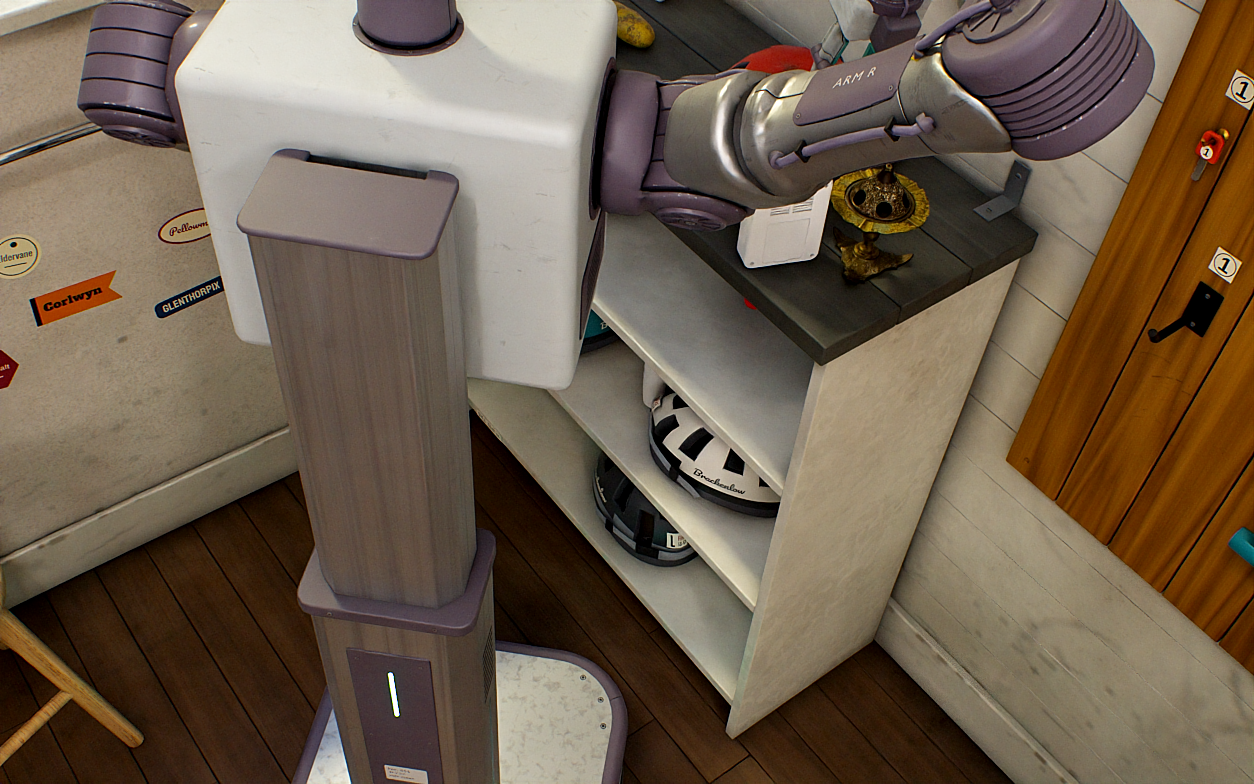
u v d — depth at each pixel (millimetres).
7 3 1498
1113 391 1540
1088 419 1593
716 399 1716
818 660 2121
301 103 881
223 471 2264
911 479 1839
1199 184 1321
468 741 1326
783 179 901
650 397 2042
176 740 2022
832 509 1720
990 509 1856
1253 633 1525
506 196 917
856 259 1450
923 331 1531
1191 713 1702
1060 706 1926
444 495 1038
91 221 1786
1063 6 689
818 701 2163
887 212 1425
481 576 1176
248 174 934
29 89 1601
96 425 2031
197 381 2107
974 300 1567
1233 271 1331
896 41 1075
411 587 1128
